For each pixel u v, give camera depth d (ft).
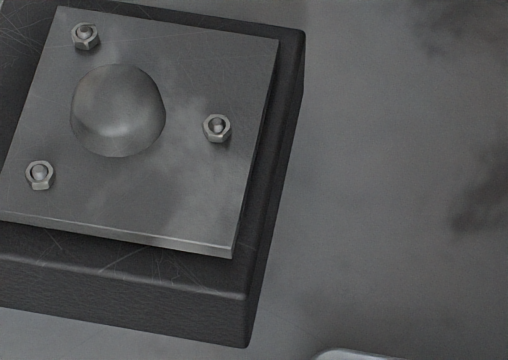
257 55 1.911
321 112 2.076
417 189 2.006
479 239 1.963
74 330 1.890
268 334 1.886
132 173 1.812
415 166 2.027
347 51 2.135
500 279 1.930
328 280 1.929
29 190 1.799
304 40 1.968
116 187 1.801
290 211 1.987
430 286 1.924
